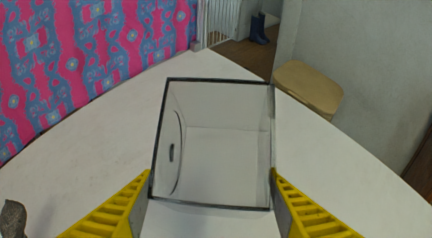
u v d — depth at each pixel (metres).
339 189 0.399
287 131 0.505
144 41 0.587
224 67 0.675
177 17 0.650
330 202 0.378
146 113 0.506
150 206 0.351
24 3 0.264
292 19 1.213
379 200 0.377
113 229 0.084
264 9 3.946
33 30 0.310
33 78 0.358
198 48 0.728
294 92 1.013
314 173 0.426
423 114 0.796
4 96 0.297
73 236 0.075
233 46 2.694
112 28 0.493
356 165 0.445
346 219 0.351
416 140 0.872
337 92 1.060
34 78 0.360
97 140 0.434
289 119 0.535
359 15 0.918
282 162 0.441
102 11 0.444
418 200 0.366
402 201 0.370
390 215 0.348
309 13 1.137
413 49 0.739
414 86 0.801
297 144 0.479
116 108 0.509
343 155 0.465
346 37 1.030
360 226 0.338
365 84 1.047
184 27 0.687
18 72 0.319
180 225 0.334
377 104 1.026
